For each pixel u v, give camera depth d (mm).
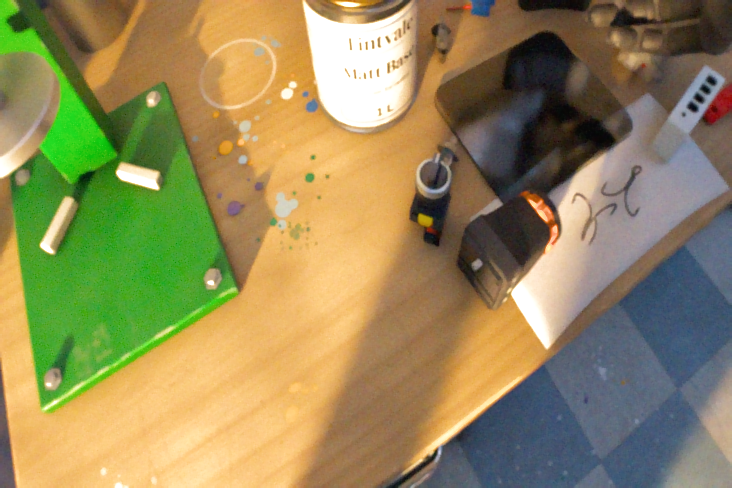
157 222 448
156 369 404
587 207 442
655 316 1303
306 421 380
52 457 376
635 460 1152
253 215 461
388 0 388
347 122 486
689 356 1249
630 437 1176
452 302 414
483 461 1183
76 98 413
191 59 556
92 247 442
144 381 400
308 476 362
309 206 462
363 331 408
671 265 1363
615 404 1214
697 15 380
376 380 390
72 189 472
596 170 458
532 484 1151
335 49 414
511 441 1198
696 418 1180
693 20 523
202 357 406
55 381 385
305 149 490
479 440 1205
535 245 377
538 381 1256
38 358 398
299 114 509
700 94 429
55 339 405
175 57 560
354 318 413
